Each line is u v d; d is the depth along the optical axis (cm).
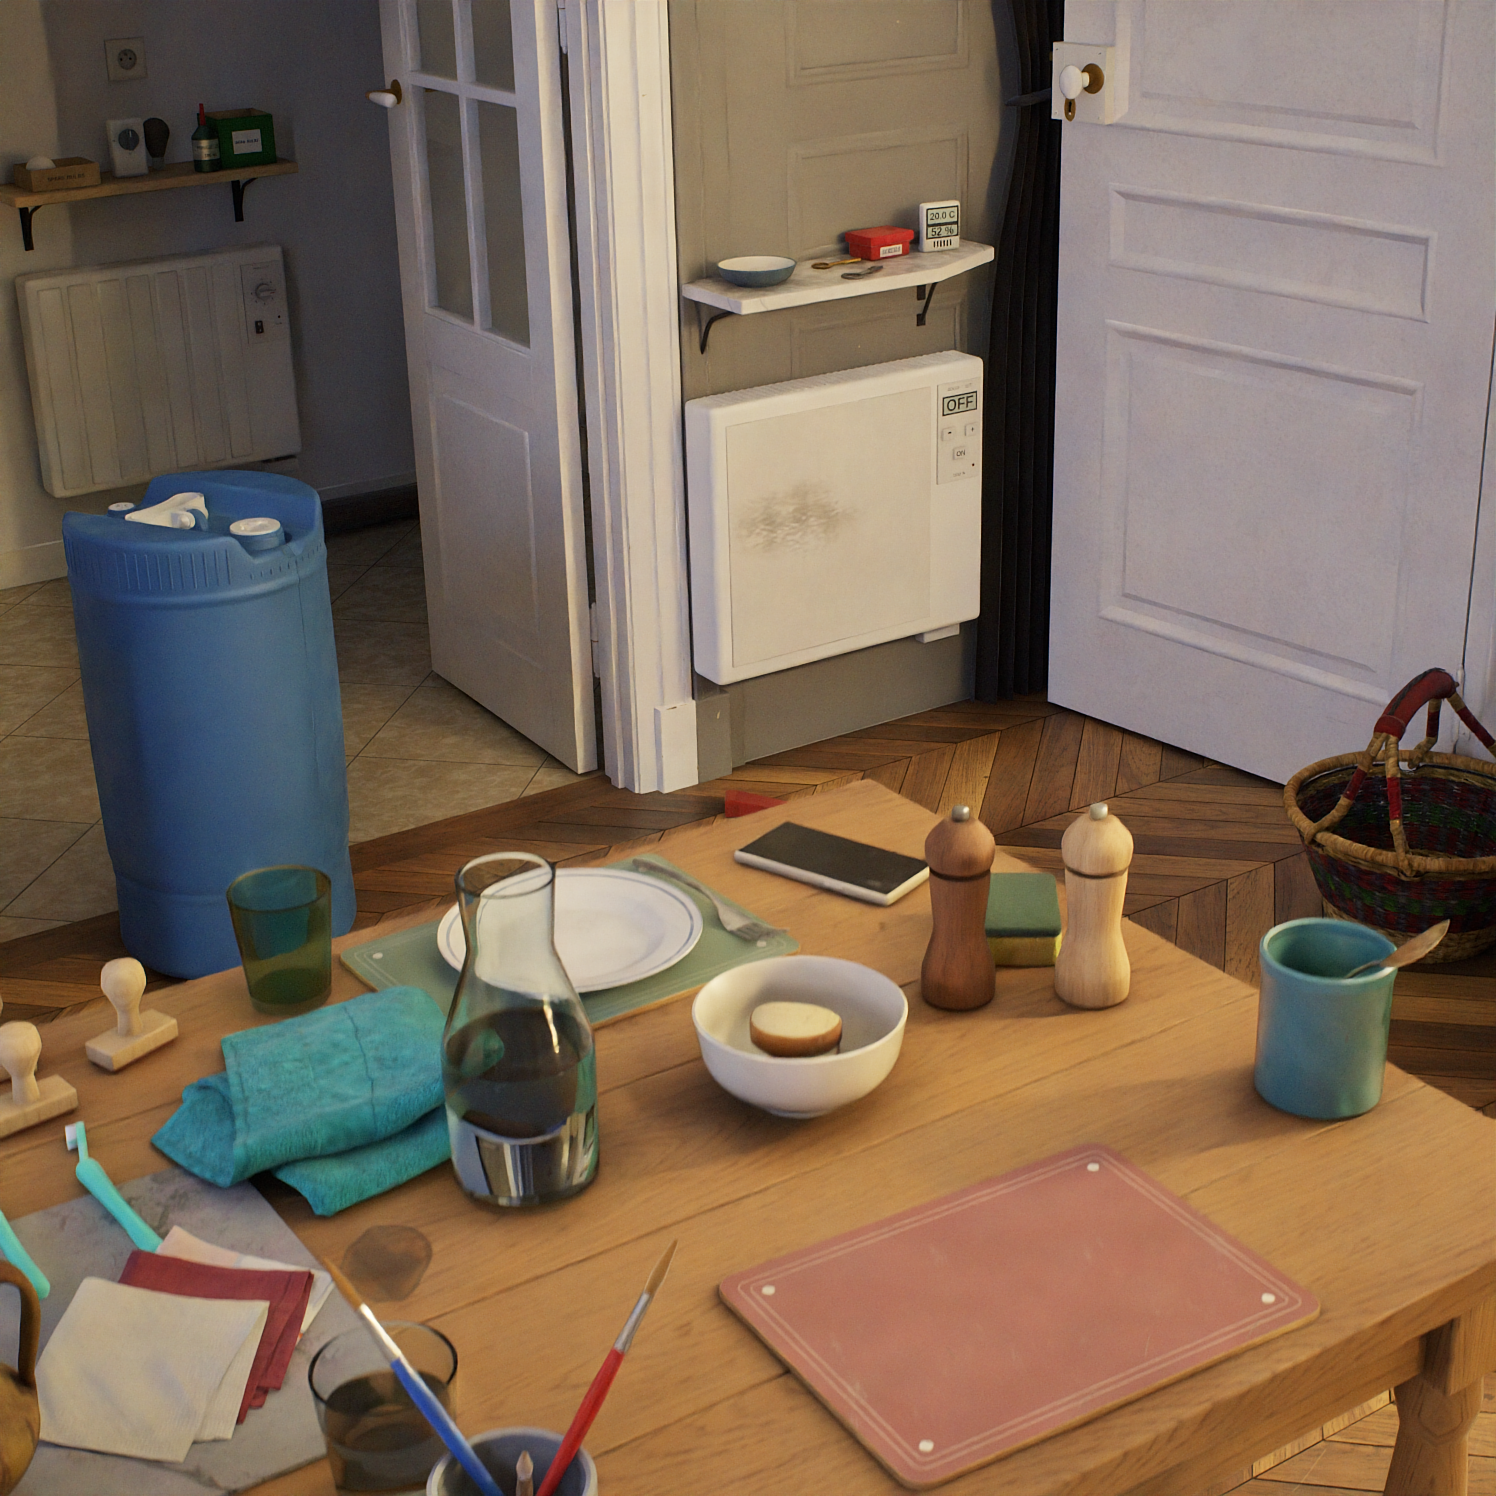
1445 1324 146.0
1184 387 376.0
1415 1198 144.7
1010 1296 135.9
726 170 359.3
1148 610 396.1
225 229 497.9
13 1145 154.5
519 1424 127.3
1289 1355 130.9
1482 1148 149.6
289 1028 166.0
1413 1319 135.8
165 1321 133.4
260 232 502.5
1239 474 372.5
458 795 389.6
